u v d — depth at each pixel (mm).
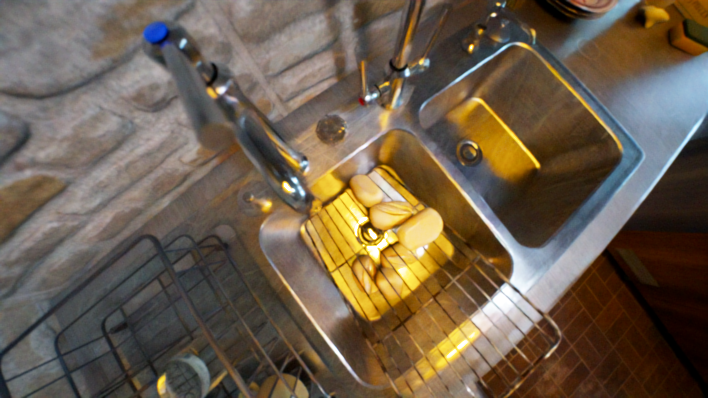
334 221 470
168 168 260
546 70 356
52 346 254
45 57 106
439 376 246
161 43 80
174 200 308
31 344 236
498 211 473
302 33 227
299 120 329
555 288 284
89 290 283
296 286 304
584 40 362
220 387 217
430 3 316
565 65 350
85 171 183
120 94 155
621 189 309
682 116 335
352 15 249
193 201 308
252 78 237
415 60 277
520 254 290
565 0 348
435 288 400
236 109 134
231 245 300
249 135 120
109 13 112
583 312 1092
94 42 118
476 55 349
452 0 343
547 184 430
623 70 351
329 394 264
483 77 441
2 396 151
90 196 206
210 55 178
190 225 299
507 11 262
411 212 358
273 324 257
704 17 354
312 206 141
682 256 741
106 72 136
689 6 366
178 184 296
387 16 289
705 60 360
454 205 353
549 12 373
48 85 117
